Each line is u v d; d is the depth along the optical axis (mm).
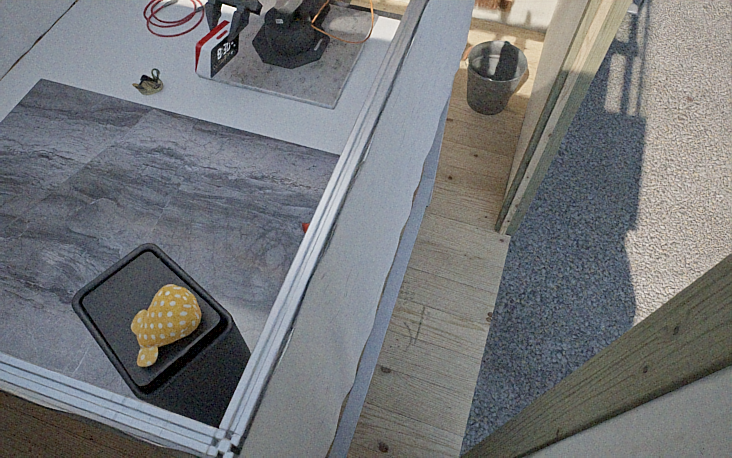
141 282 727
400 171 822
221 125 1302
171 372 979
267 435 449
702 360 278
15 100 1344
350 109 1337
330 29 1475
